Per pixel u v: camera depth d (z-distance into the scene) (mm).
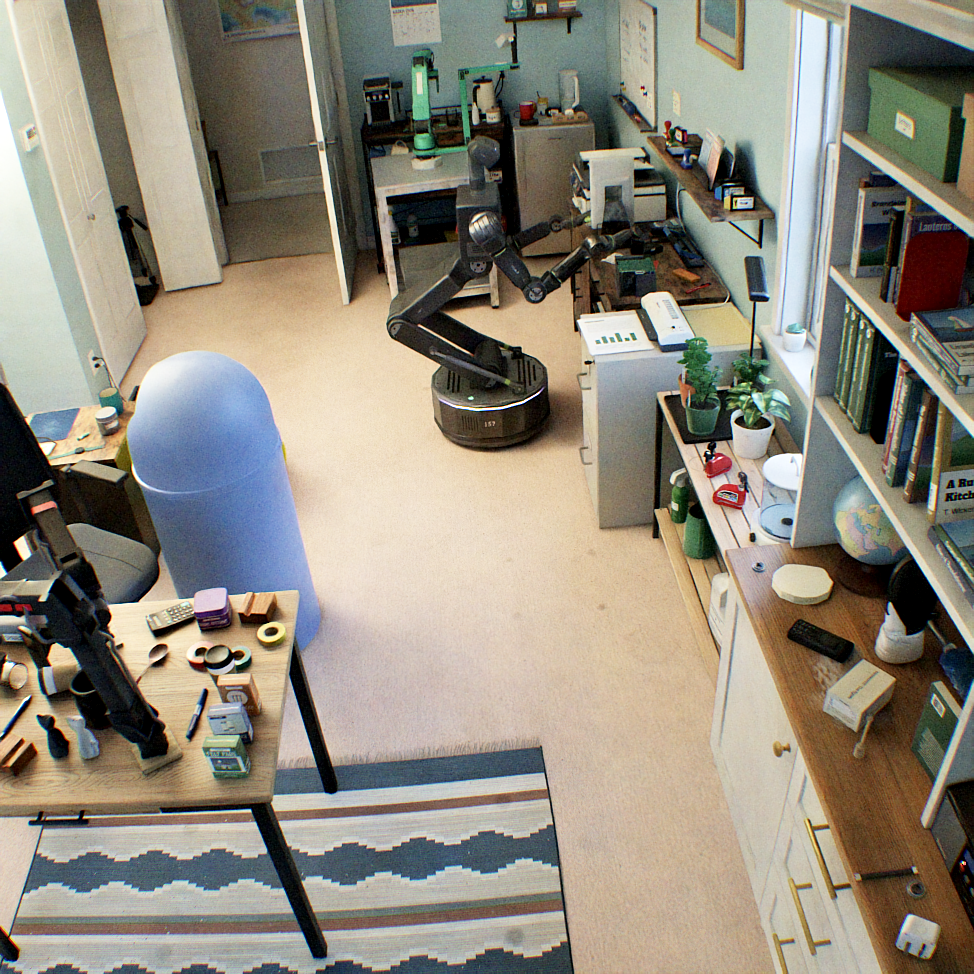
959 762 1446
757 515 2484
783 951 2004
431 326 4152
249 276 6061
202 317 5588
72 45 4473
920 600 1785
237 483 2741
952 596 1440
